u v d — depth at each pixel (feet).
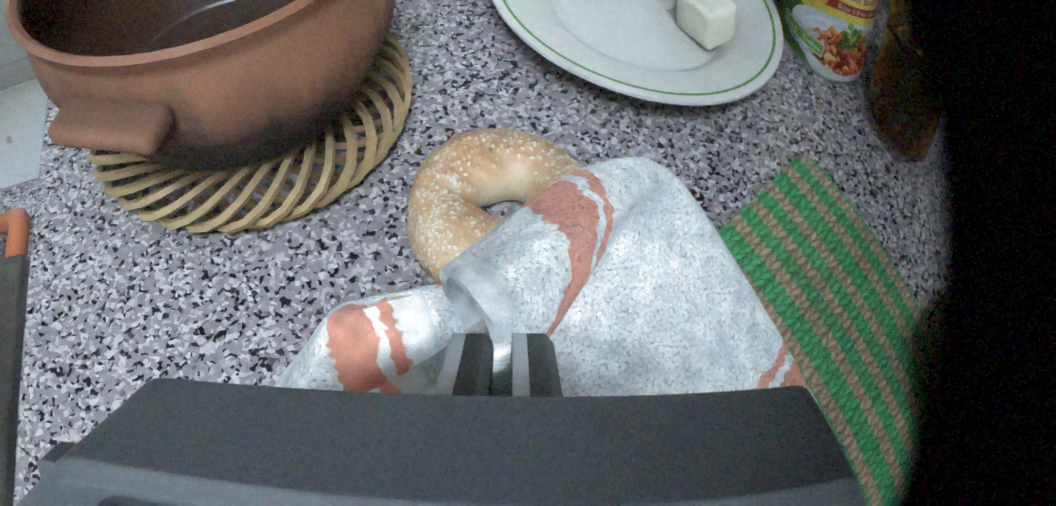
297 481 0.212
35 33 1.044
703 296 0.614
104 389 0.985
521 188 0.889
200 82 0.826
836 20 0.696
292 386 0.810
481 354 0.385
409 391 0.657
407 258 0.945
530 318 0.438
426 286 0.832
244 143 0.924
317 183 1.081
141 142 0.826
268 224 1.024
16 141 1.957
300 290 0.976
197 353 0.971
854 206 0.656
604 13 1.061
